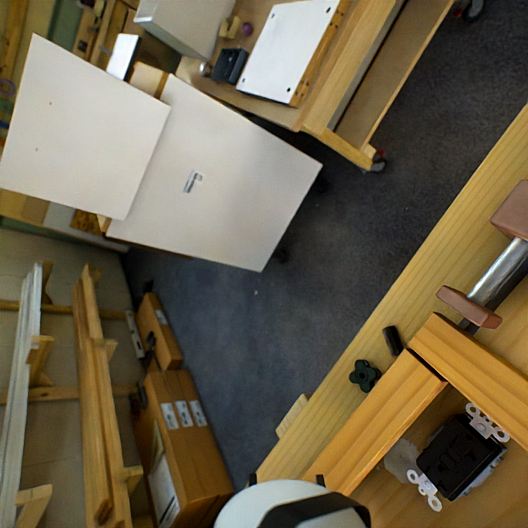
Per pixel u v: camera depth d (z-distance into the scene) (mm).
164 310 2586
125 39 1422
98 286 3087
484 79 1110
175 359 2172
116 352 2486
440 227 396
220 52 1409
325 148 1613
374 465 356
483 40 1142
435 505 341
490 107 1076
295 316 1528
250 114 2171
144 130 970
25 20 2528
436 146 1184
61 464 1667
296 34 997
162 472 1616
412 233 1184
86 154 932
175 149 1073
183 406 1867
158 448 1696
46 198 942
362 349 439
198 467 1591
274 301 1657
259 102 1143
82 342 2173
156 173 1085
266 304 1698
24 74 786
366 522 151
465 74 1162
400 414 331
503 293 317
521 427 261
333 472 372
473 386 290
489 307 320
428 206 1160
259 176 1277
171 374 2038
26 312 2156
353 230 1384
